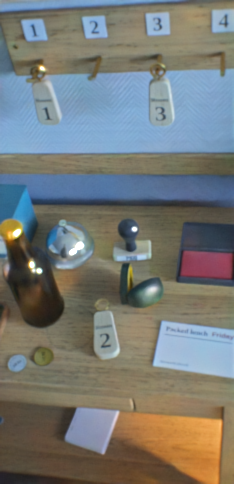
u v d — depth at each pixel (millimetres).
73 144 850
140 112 785
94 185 912
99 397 760
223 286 771
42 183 927
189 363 697
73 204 956
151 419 1271
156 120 728
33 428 1293
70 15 671
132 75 740
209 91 742
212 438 1224
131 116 793
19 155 874
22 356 736
